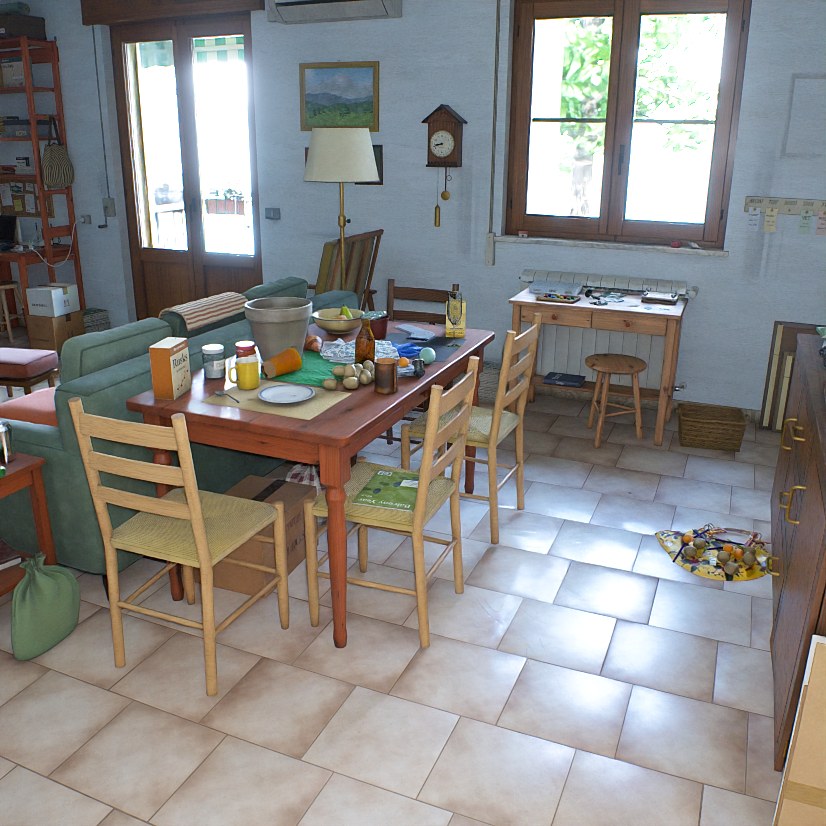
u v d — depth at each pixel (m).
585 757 2.024
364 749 2.048
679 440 4.185
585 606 2.699
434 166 4.682
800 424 2.402
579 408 4.710
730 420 4.246
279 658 2.412
